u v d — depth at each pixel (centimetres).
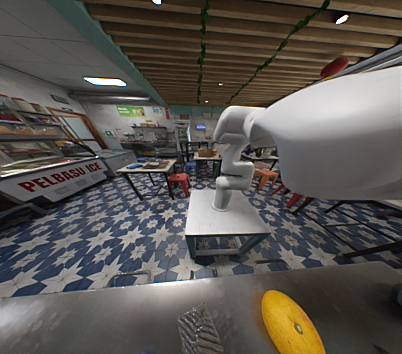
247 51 124.8
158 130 395.1
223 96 267.4
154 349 13.1
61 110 277.6
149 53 128.7
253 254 79.5
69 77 234.4
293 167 8.3
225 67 152.0
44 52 163.9
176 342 13.6
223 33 106.9
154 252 80.0
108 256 77.0
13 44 150.1
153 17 90.6
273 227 103.7
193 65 148.6
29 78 225.7
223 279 19.6
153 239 90.1
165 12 89.4
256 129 14.4
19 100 199.1
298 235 95.5
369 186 6.8
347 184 7.0
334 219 114.9
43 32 131.8
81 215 115.8
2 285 61.5
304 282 19.3
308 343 11.4
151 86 211.1
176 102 312.5
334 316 15.7
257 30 99.3
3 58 178.2
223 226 46.9
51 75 227.4
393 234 97.8
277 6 84.1
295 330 12.2
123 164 246.8
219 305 16.6
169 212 122.2
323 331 14.5
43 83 246.4
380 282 19.5
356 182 6.6
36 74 224.4
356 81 5.4
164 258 76.2
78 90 302.3
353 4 78.7
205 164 292.5
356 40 108.0
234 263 73.7
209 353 12.0
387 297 17.6
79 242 86.7
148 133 399.9
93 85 270.7
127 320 15.1
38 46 152.9
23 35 136.2
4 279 64.1
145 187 180.6
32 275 66.1
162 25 95.5
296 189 11.3
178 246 84.6
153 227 101.9
